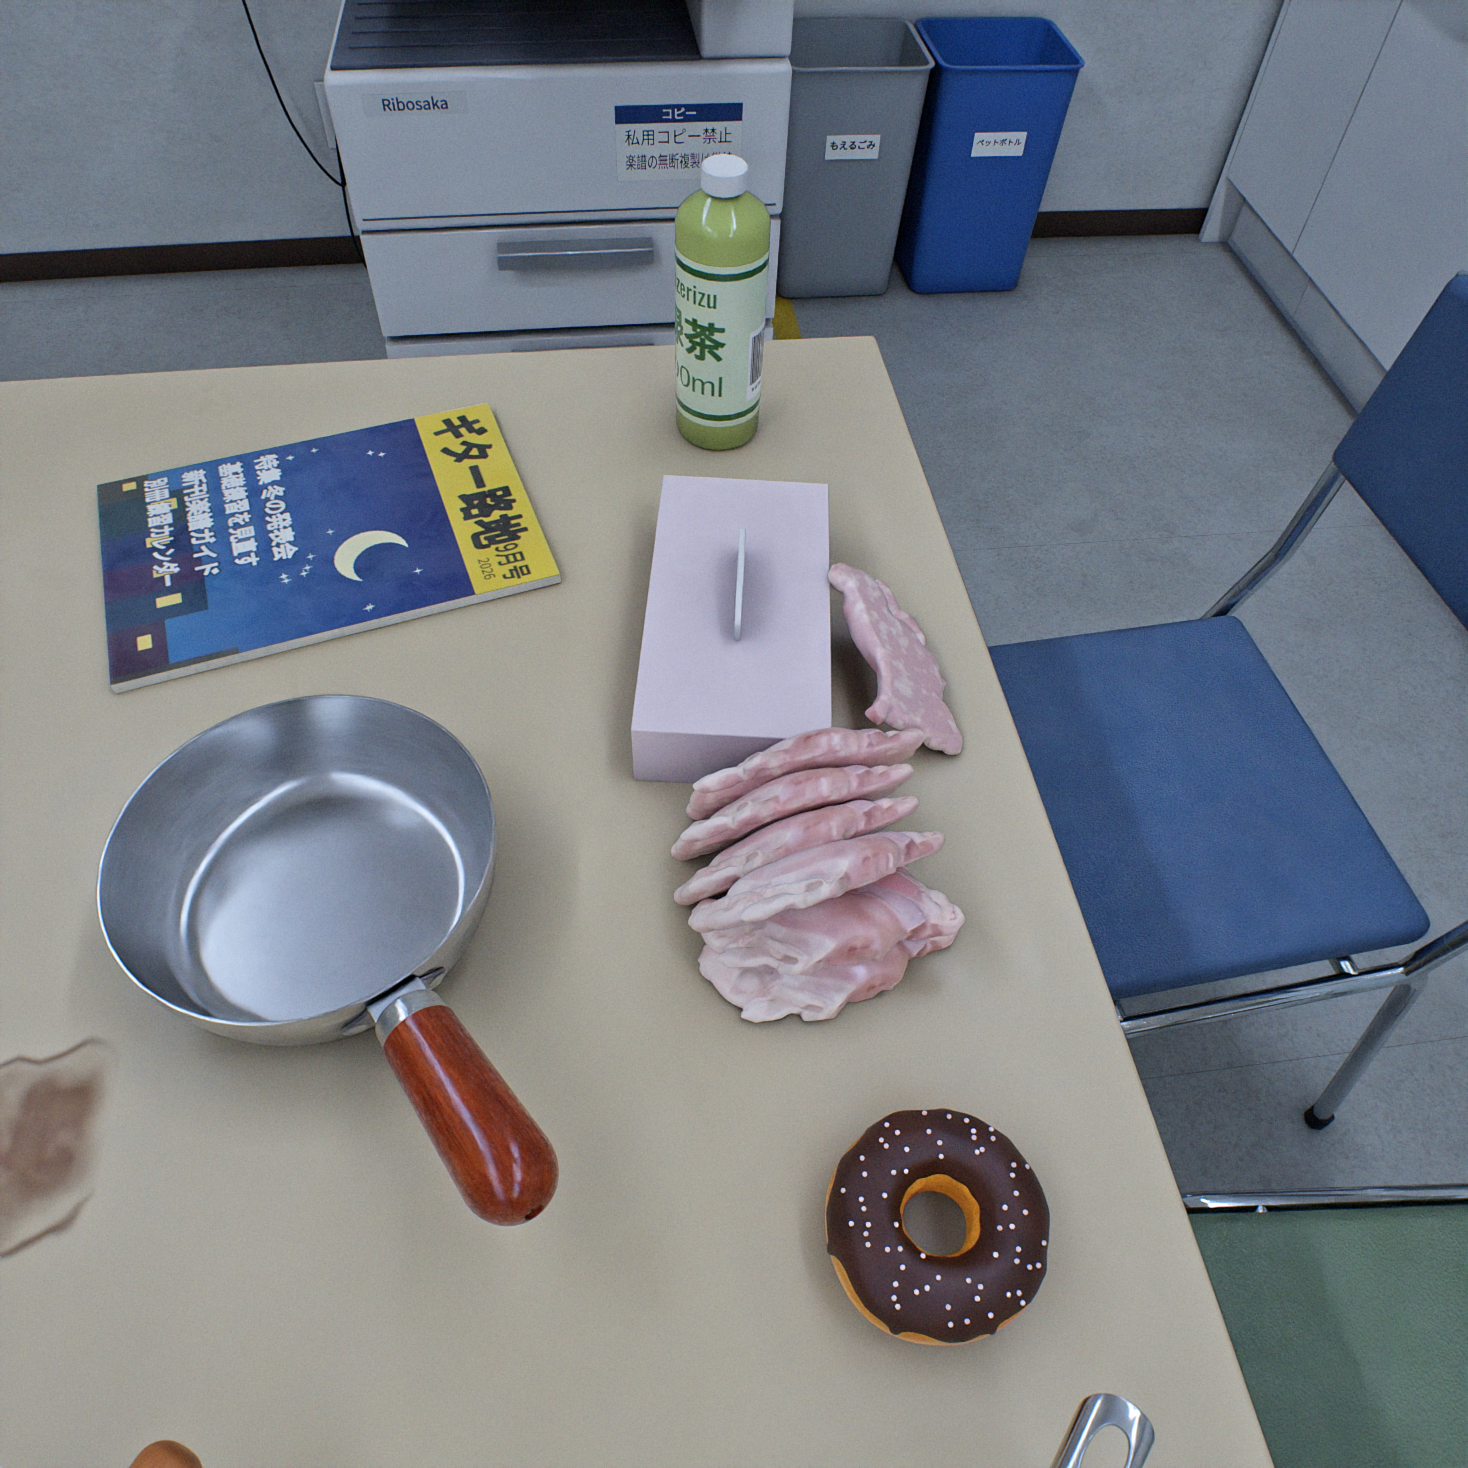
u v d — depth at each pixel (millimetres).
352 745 663
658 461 872
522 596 779
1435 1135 1276
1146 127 2310
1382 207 1916
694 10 1459
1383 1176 1246
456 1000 596
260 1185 535
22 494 828
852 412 918
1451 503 896
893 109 1999
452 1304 506
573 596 780
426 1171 542
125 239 2223
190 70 1999
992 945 626
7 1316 495
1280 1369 732
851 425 907
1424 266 1833
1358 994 1383
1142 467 1998
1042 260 2421
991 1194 505
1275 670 1710
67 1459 463
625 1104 565
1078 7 2108
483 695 724
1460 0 1696
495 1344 497
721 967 599
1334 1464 699
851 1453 475
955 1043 590
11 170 2089
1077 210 2440
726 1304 510
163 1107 556
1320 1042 1343
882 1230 493
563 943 619
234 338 2153
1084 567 1834
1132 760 1039
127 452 860
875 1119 564
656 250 1621
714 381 829
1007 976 615
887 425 909
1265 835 992
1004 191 2154
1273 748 1053
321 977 598
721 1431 479
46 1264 509
